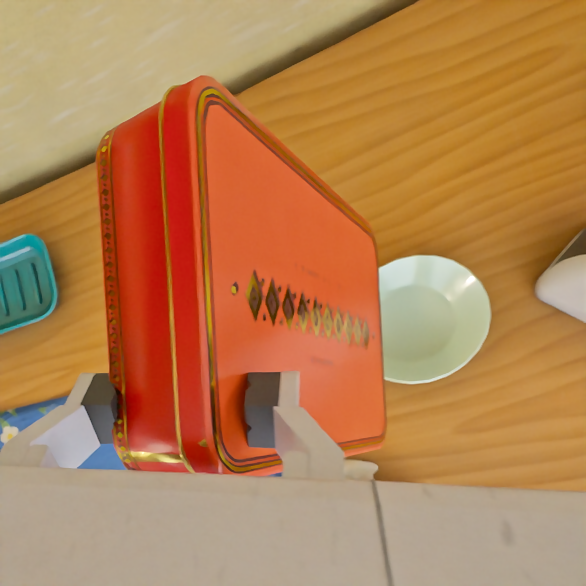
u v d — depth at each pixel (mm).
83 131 496
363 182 428
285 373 144
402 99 420
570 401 382
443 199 409
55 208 523
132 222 147
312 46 463
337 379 211
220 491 106
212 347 136
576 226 383
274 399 137
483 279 400
